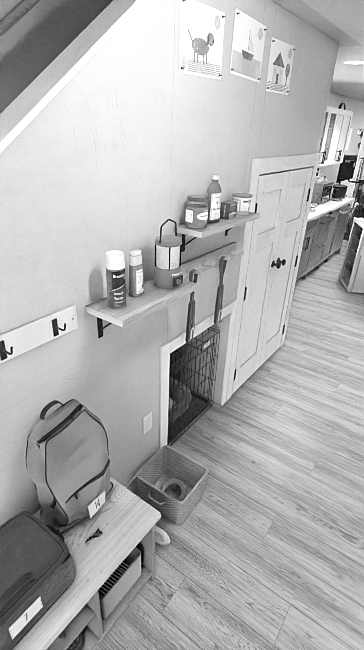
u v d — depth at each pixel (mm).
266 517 1987
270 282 2814
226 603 1621
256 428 2577
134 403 1832
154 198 1499
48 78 1053
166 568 1740
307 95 2373
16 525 1239
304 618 1581
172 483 2095
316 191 5224
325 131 4860
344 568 1769
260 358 3169
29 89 1058
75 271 1286
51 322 1248
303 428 2593
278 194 2468
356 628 1556
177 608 1597
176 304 1869
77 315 1354
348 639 1521
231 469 2259
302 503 2070
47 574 1111
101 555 1329
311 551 1835
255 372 3170
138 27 1193
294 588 1684
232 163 1895
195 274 1830
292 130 2350
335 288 4950
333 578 1727
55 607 1181
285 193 2532
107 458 1431
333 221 5468
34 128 1020
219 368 2661
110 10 1170
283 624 1559
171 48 1332
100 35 1089
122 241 1426
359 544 1875
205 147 1671
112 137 1241
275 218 2548
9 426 1257
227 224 1736
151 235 1553
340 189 5699
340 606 1626
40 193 1093
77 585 1240
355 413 2752
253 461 2319
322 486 2174
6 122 993
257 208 2255
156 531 1813
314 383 3062
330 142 5163
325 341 3684
